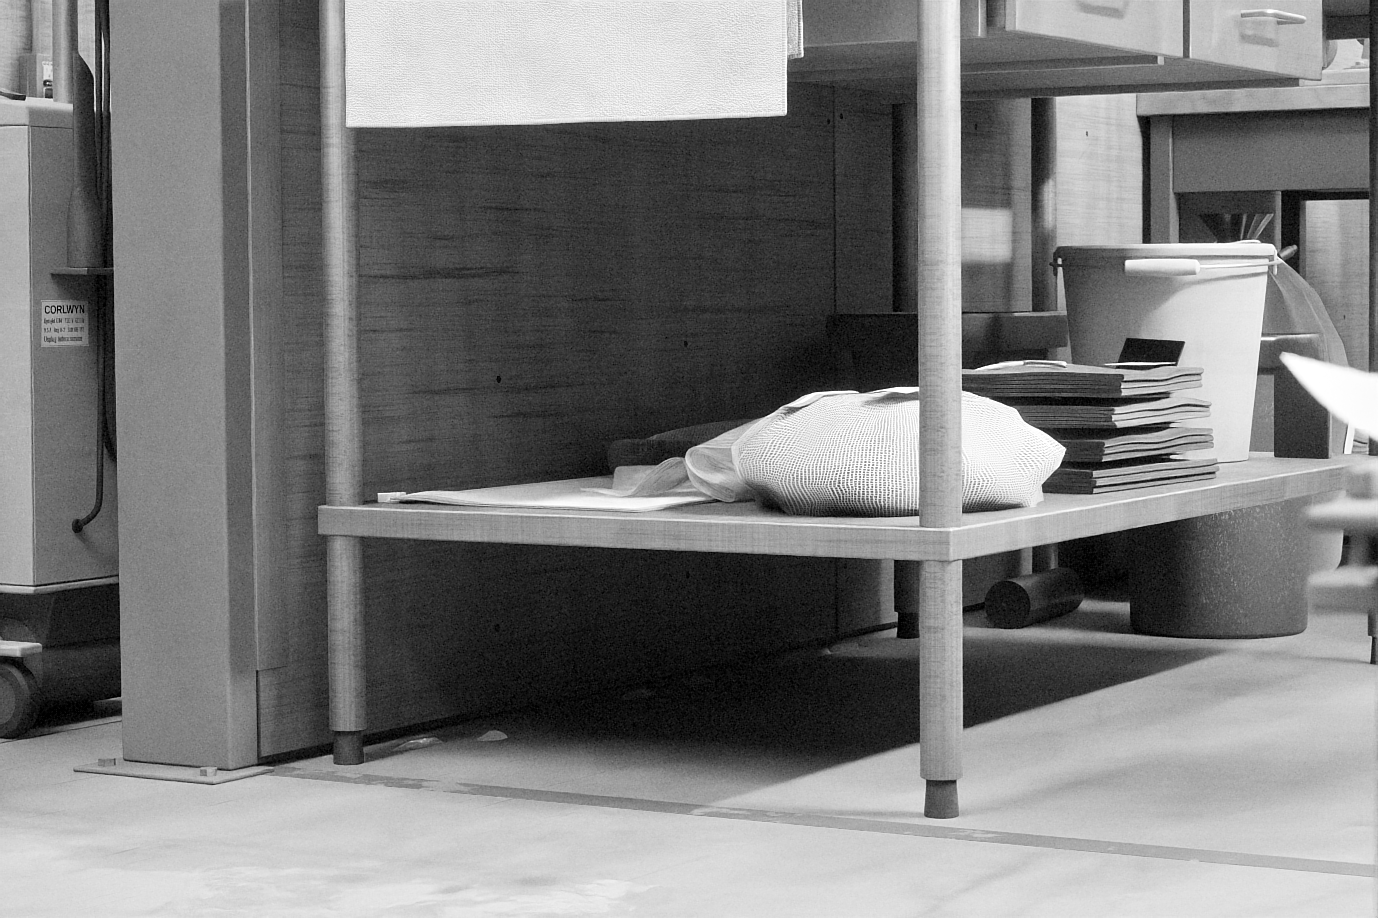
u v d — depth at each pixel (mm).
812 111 4010
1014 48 3005
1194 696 3545
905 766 3047
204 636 3023
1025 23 2764
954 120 2712
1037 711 3433
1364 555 682
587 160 3548
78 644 3382
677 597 3742
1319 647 4011
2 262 3287
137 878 2493
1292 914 2313
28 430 3281
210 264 2995
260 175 3030
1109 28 2928
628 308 3631
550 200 3483
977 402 3015
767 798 2863
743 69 2698
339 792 2916
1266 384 4082
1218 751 3126
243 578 3027
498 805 2836
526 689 3462
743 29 2695
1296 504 4127
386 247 3218
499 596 3412
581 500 3094
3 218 3284
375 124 2901
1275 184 4856
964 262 4410
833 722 3360
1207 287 3626
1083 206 4771
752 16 2691
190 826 2735
